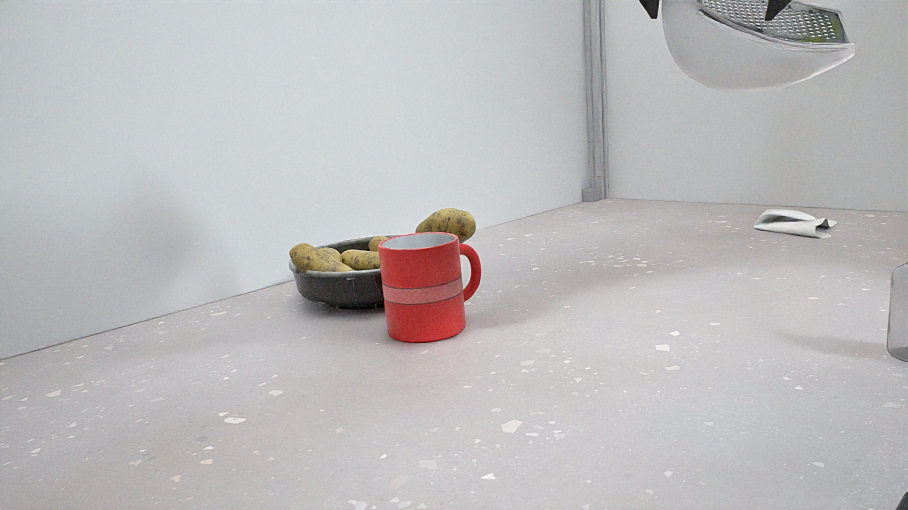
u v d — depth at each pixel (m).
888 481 0.367
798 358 0.531
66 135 0.709
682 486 0.375
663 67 1.255
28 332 0.704
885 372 0.496
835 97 1.063
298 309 0.778
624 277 0.798
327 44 0.918
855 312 0.622
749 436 0.422
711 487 0.372
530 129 1.242
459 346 0.616
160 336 0.721
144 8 0.750
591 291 0.753
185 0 0.780
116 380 0.605
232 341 0.684
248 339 0.686
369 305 0.755
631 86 1.311
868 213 1.040
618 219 1.160
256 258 0.876
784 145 1.131
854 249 0.840
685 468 0.392
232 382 0.577
